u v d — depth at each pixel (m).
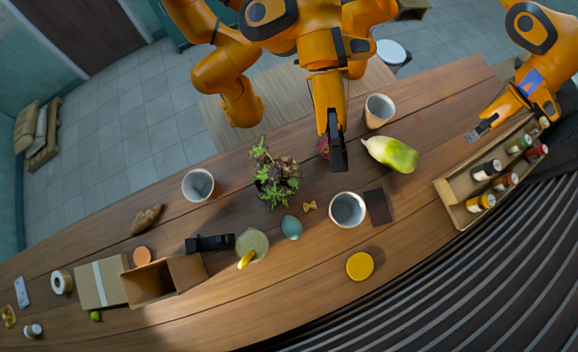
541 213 0.546
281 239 0.667
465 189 0.621
